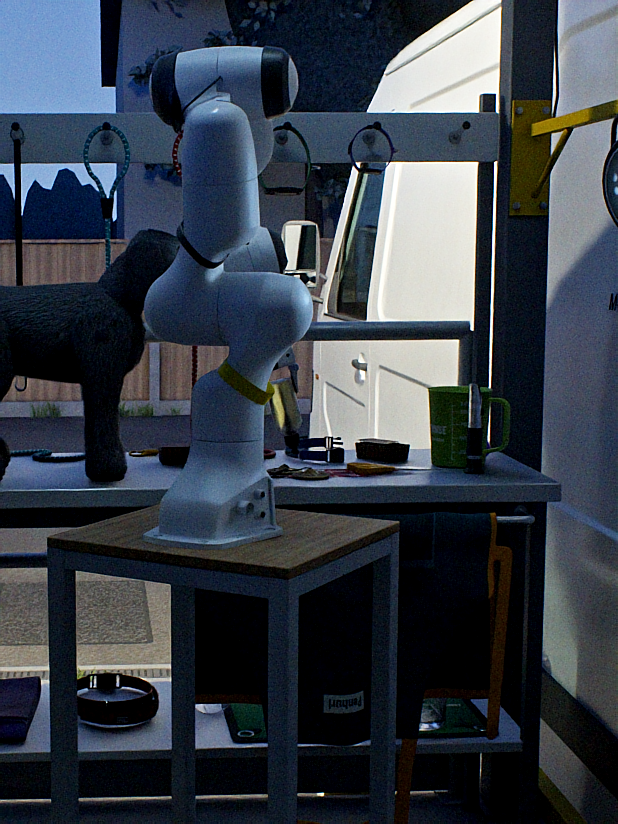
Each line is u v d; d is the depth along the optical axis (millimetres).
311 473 2620
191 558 1947
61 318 2588
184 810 2432
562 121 2643
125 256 2580
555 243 3316
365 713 2527
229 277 2052
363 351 5572
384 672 2193
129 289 2579
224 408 2053
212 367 15177
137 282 2575
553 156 2719
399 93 5307
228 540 2007
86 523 2550
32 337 2594
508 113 2848
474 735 2676
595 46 3186
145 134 2843
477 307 2937
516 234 2874
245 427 2062
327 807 3102
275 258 2338
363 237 14935
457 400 2699
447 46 4600
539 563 2591
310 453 2821
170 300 2058
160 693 2949
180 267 2043
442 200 4486
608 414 2900
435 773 3163
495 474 2653
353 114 2854
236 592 1915
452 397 2701
